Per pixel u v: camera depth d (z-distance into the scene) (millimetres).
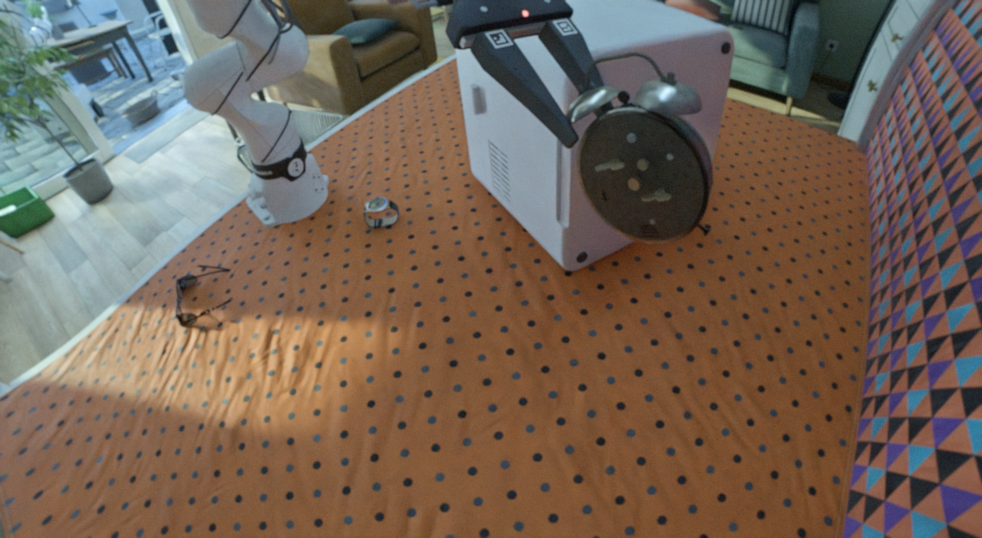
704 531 459
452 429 595
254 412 629
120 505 520
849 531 410
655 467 527
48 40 3876
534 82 354
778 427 533
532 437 577
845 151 961
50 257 2192
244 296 800
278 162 849
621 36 531
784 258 739
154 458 573
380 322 731
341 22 2684
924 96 668
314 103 2539
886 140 805
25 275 2092
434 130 1136
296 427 610
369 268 818
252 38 663
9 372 1588
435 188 963
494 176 839
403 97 1297
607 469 535
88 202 2551
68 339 1699
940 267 446
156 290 838
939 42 694
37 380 691
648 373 622
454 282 776
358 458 574
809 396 554
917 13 1284
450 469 556
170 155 2873
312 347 708
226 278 840
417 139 1114
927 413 372
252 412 629
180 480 549
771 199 851
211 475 556
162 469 560
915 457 362
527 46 566
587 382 624
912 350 443
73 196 2718
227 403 642
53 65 4329
